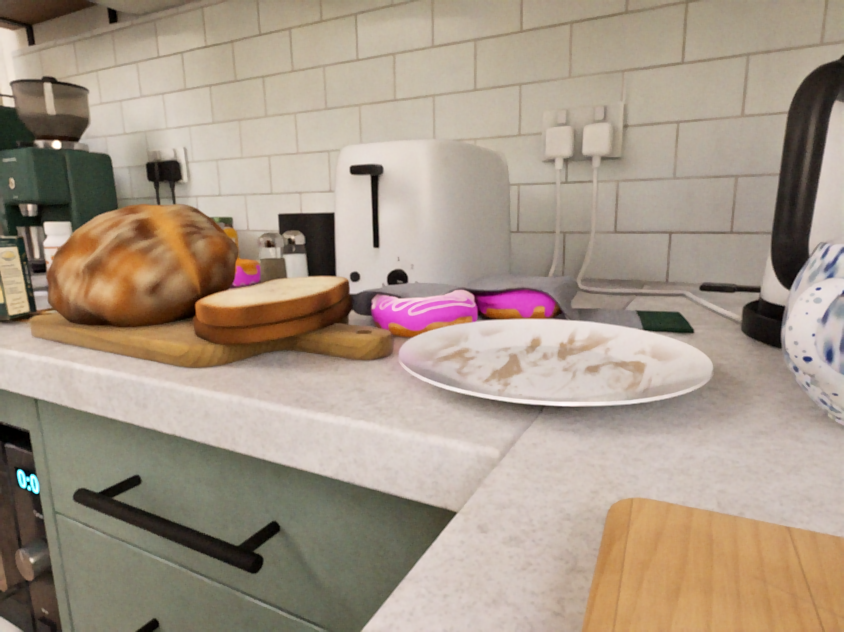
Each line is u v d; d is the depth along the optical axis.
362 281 0.618
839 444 0.257
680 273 0.759
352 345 0.410
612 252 0.797
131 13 1.157
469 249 0.627
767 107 0.679
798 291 0.274
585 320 0.524
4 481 0.653
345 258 0.627
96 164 1.137
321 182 1.023
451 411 0.306
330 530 0.368
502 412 0.303
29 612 0.685
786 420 0.286
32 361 0.445
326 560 0.375
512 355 0.399
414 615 0.153
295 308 0.405
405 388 0.346
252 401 0.331
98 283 0.451
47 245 1.012
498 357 0.394
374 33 0.916
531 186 0.836
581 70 0.773
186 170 1.181
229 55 1.074
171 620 0.482
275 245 0.697
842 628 0.119
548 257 0.843
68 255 0.468
